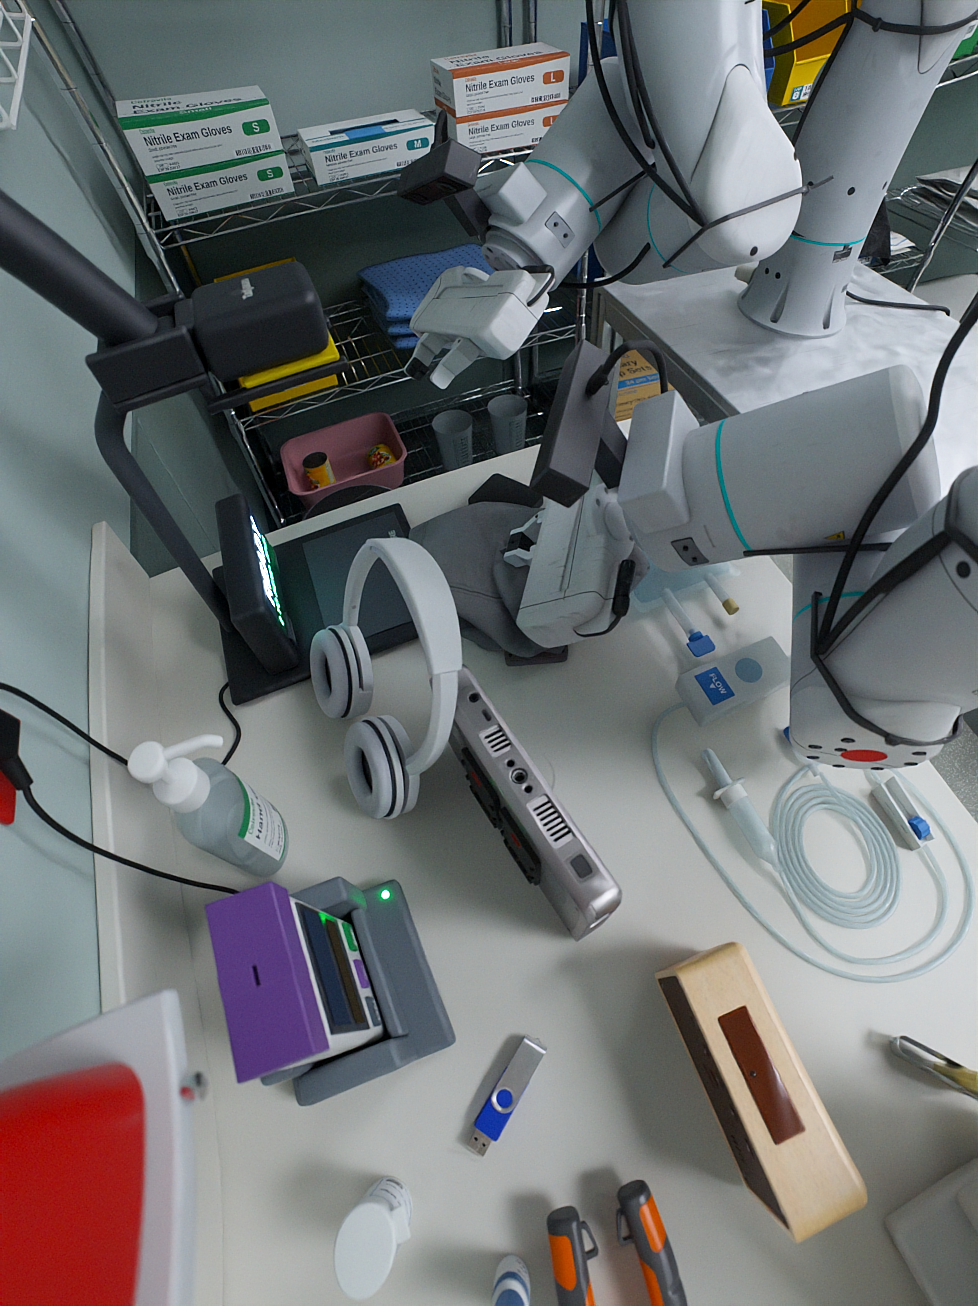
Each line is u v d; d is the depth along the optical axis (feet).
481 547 1.823
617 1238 1.013
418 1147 1.097
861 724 1.068
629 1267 0.993
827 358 2.394
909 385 0.969
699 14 1.231
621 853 1.424
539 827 1.071
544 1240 1.015
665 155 1.346
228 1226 1.042
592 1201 1.042
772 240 1.456
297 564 1.909
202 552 2.972
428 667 1.141
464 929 1.340
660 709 1.629
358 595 1.505
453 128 3.344
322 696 1.581
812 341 2.470
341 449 5.907
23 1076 0.506
